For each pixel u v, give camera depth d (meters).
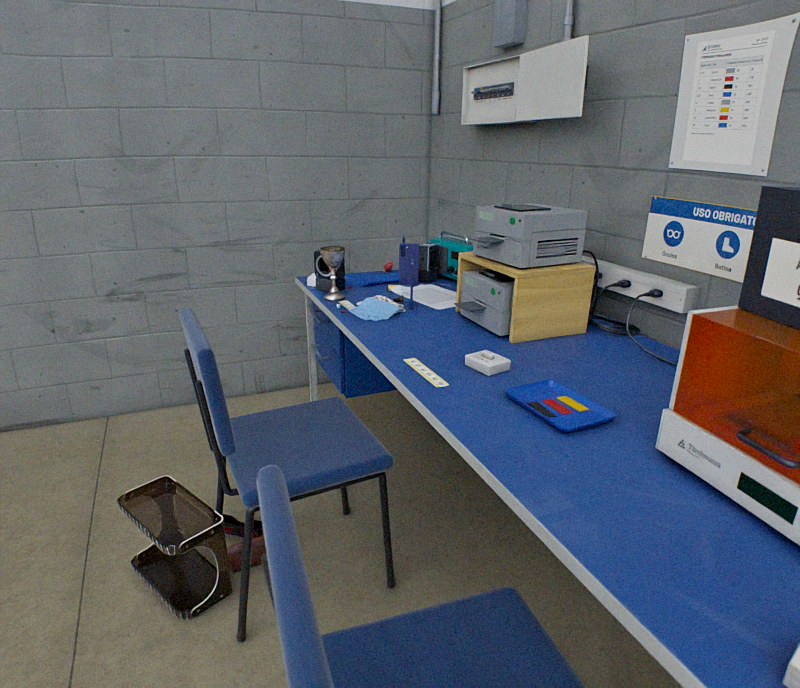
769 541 0.763
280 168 2.584
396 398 2.873
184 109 2.352
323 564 1.742
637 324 1.689
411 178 2.849
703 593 0.675
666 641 0.607
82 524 1.899
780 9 1.169
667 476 0.923
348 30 2.500
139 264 2.487
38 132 2.166
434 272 2.231
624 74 1.608
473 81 2.253
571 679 0.858
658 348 1.508
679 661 0.582
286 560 0.589
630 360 1.421
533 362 1.400
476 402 1.176
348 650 0.909
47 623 1.485
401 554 1.787
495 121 2.143
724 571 0.710
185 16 2.234
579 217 1.533
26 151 2.172
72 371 2.524
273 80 2.450
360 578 1.688
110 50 2.170
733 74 1.284
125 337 2.567
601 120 1.720
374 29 2.541
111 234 2.403
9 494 2.040
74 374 2.532
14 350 2.397
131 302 2.527
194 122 2.384
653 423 1.100
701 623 0.630
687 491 0.882
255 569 1.719
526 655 0.903
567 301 1.561
